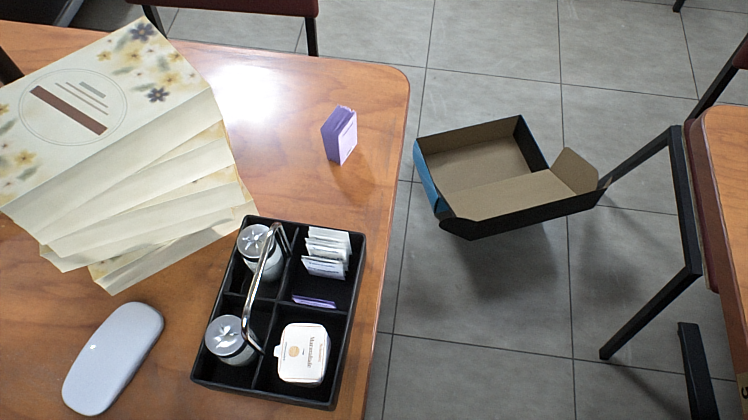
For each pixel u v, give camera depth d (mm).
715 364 1246
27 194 359
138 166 412
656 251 1387
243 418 475
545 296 1318
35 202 370
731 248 572
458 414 1176
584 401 1197
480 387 1206
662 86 1674
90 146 376
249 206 553
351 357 504
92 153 374
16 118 387
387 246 565
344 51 1712
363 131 637
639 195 1471
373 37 1746
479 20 1800
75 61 417
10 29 705
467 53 1722
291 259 505
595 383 1217
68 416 472
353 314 503
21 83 404
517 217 1132
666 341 1270
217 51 695
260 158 614
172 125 411
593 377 1223
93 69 414
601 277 1347
